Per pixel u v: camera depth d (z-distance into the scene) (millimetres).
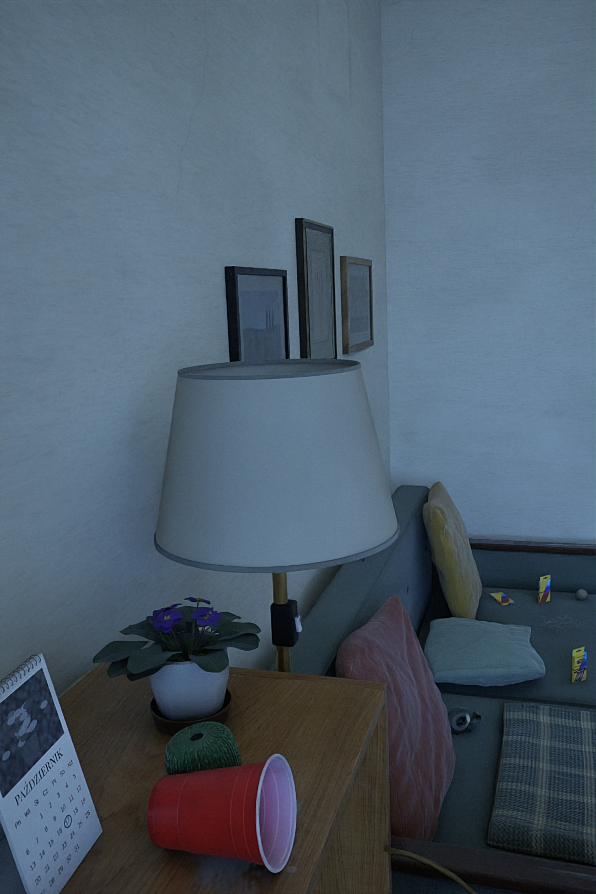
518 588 3275
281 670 1266
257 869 714
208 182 1557
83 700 1034
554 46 3028
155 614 970
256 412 1055
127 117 1249
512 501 3390
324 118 2382
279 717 972
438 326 3345
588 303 3160
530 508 3373
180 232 1438
